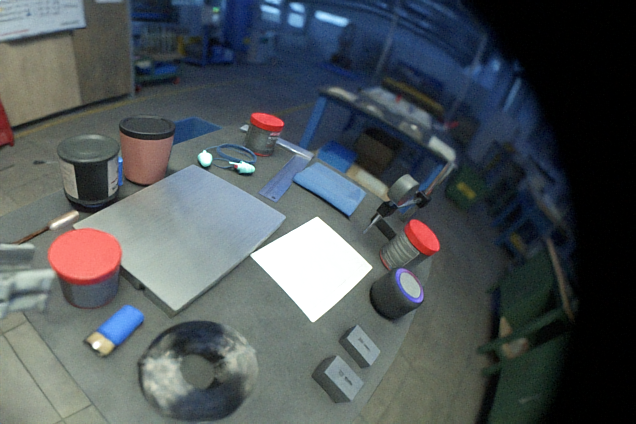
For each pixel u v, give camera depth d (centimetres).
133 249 37.2
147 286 33.6
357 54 421.6
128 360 31.4
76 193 42.6
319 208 40.3
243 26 292.5
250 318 31.6
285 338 28.9
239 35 312.3
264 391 25.8
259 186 45.5
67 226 45.4
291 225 39.0
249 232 36.0
